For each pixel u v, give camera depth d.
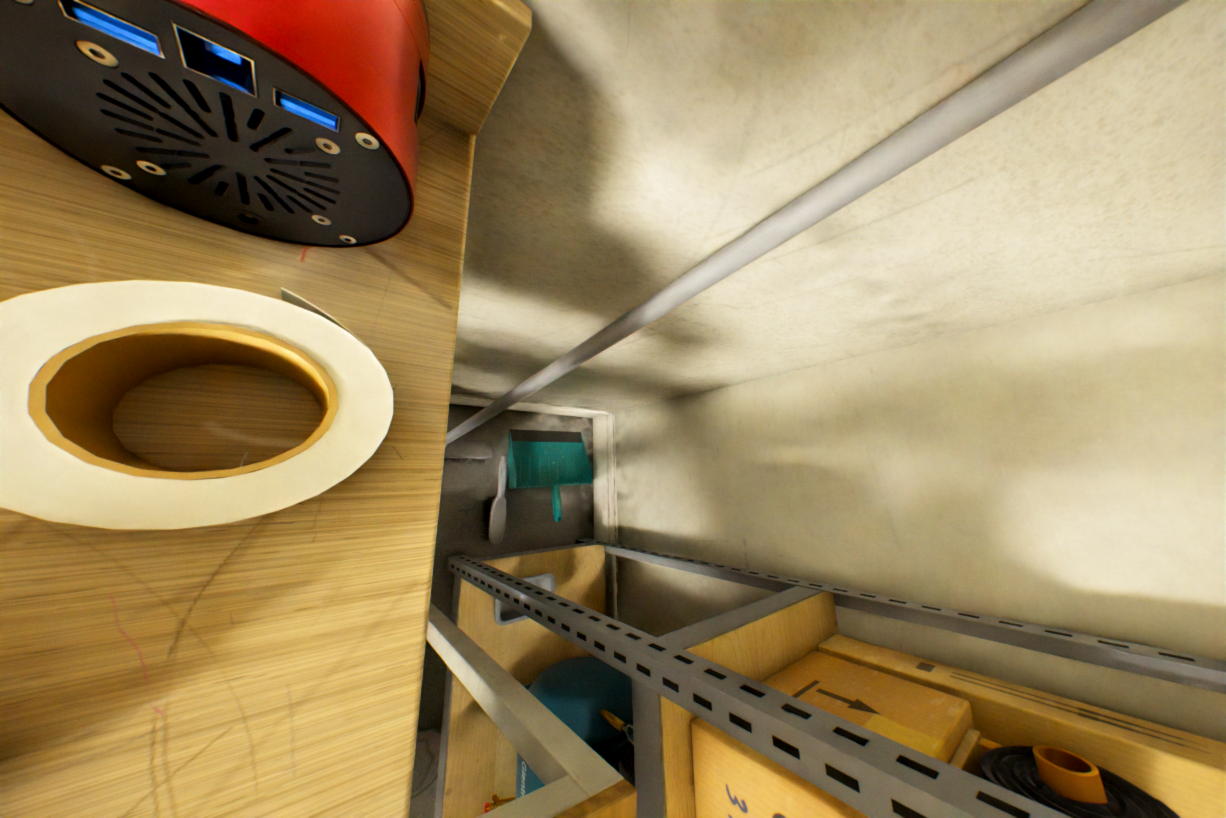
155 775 0.105
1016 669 0.486
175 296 0.101
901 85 0.209
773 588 0.703
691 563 0.809
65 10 0.076
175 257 0.131
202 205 0.130
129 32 0.080
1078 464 0.473
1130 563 0.433
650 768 0.372
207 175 0.119
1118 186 0.285
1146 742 0.347
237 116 0.099
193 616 0.116
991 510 0.526
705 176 0.270
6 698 0.094
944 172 0.269
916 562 0.580
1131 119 0.231
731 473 0.853
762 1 0.171
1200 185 0.286
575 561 1.024
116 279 0.122
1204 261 0.390
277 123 0.101
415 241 0.184
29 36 0.080
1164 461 0.426
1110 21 0.149
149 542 0.114
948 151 0.252
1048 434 0.496
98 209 0.123
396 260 0.177
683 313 0.495
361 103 0.100
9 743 0.093
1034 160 0.260
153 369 0.118
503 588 0.669
